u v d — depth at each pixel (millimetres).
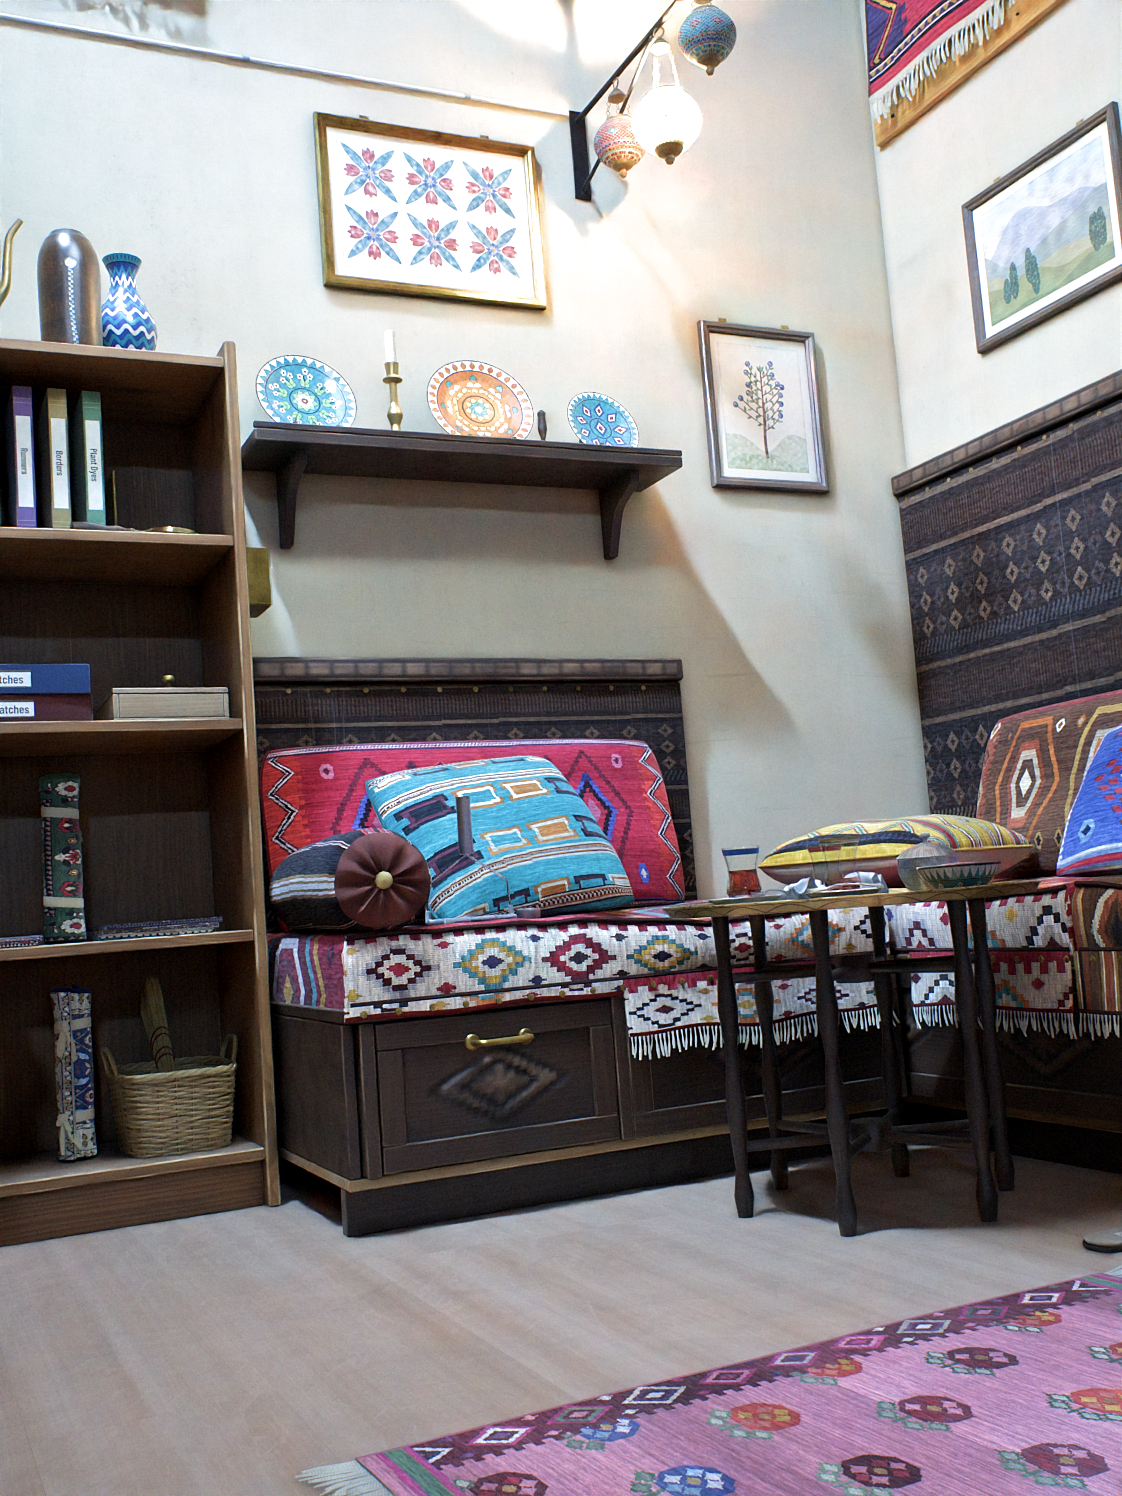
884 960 2226
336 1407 1454
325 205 3128
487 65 3365
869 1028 2608
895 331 3754
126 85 3003
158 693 2576
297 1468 1301
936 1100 2599
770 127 3684
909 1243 1930
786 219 3667
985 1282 1721
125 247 2958
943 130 3572
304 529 3038
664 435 3434
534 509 3267
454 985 2293
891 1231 2002
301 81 3166
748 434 3524
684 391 3474
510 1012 2321
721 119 3623
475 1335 1663
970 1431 1251
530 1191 2349
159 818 2826
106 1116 2716
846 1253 1902
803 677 3509
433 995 2274
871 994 2604
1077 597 3147
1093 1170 2299
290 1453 1338
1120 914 2177
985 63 3428
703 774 3359
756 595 3484
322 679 2950
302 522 3038
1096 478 3090
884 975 2387
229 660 2681
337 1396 1488
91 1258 2212
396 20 3282
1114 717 2922
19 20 2923
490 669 3101
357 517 3090
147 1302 1924
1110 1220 1973
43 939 2711
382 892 2246
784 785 3447
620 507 3266
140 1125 2486
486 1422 1380
